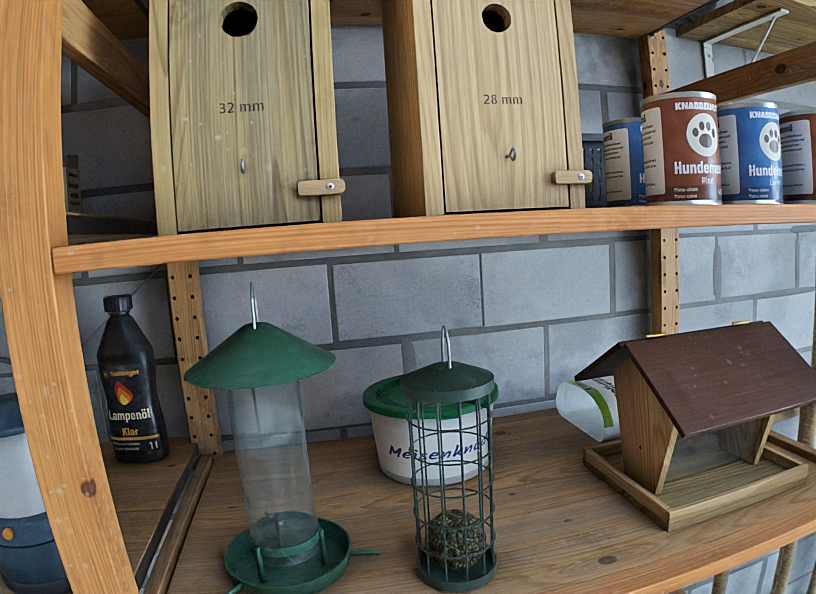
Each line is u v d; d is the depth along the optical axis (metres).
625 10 0.769
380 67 0.842
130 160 0.777
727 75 0.719
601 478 0.666
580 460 0.729
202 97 0.391
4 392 0.768
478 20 0.429
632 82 0.937
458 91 0.432
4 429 0.374
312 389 0.880
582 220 0.382
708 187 0.441
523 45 0.439
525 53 0.440
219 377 0.432
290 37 0.400
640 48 0.903
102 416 0.811
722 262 1.024
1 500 0.380
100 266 0.318
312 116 0.411
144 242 0.322
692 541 0.499
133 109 0.768
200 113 0.393
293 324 0.861
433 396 0.441
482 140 0.442
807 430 0.933
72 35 0.363
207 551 0.546
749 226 1.030
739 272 1.037
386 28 0.542
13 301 0.306
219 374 0.435
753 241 1.037
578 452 0.756
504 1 0.431
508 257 0.924
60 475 0.325
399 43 0.482
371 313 0.886
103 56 0.437
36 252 0.307
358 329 0.885
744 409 0.513
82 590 0.335
